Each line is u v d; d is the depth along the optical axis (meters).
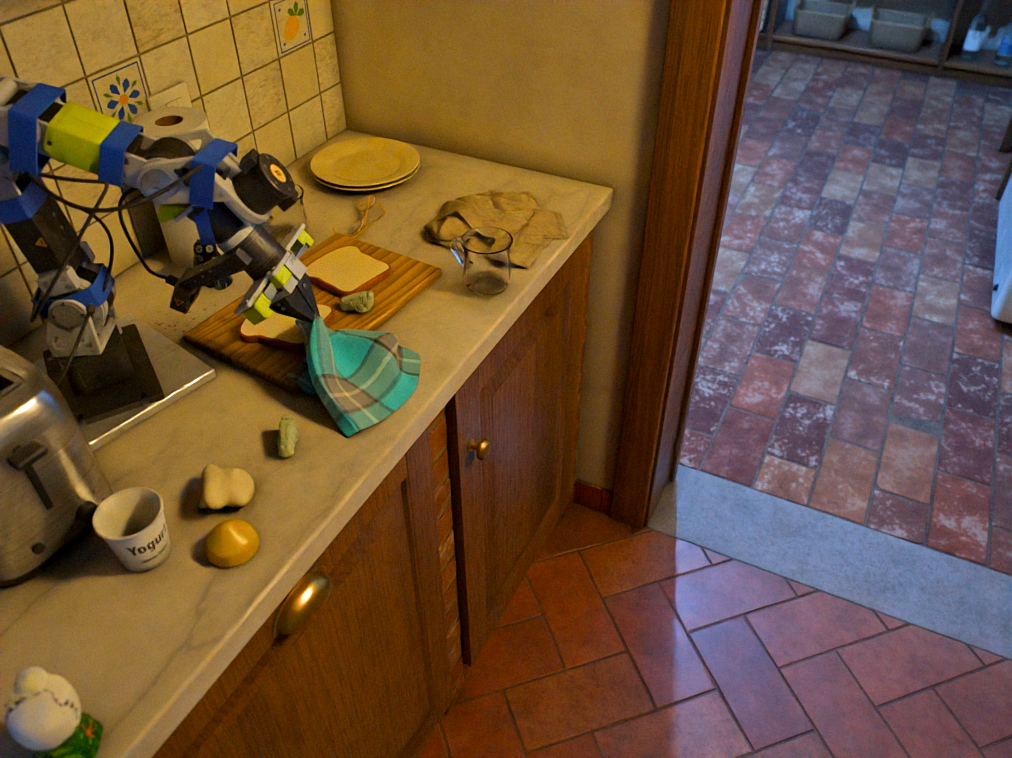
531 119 1.540
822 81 4.394
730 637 1.824
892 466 2.221
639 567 1.972
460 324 1.215
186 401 1.088
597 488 2.057
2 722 0.747
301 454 1.012
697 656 1.789
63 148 0.865
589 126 1.494
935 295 2.844
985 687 1.723
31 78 1.090
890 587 1.922
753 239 3.133
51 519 0.859
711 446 2.285
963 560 1.980
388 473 1.074
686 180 1.451
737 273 2.953
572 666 1.774
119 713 0.755
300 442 1.028
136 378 1.089
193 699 0.794
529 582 1.944
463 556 1.442
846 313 2.763
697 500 2.133
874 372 2.525
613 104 1.447
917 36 4.411
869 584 1.929
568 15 1.390
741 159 3.664
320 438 1.033
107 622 0.829
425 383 1.113
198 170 0.874
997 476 2.189
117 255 1.309
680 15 1.290
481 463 1.383
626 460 1.937
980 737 1.640
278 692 0.979
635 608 1.884
